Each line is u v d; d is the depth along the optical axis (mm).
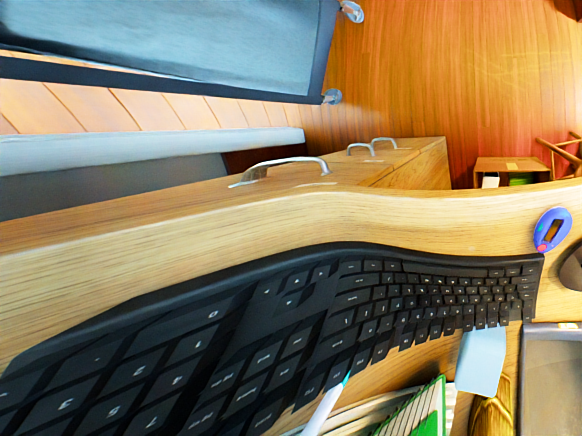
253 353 139
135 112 760
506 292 158
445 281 155
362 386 174
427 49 846
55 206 543
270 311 142
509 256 173
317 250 147
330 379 143
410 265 147
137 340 132
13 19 572
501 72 892
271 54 597
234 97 489
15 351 145
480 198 166
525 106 918
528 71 904
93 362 132
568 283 174
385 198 157
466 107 892
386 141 729
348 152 411
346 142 840
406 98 859
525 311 163
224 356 141
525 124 927
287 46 598
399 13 805
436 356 181
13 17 571
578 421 195
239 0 580
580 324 196
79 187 551
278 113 786
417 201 160
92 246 141
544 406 190
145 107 760
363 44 800
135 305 141
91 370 132
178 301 138
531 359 185
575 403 194
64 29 575
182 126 771
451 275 152
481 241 170
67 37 577
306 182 215
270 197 150
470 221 167
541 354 186
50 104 750
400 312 147
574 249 169
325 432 169
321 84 654
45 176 537
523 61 897
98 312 146
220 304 134
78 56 581
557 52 908
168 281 147
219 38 587
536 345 184
